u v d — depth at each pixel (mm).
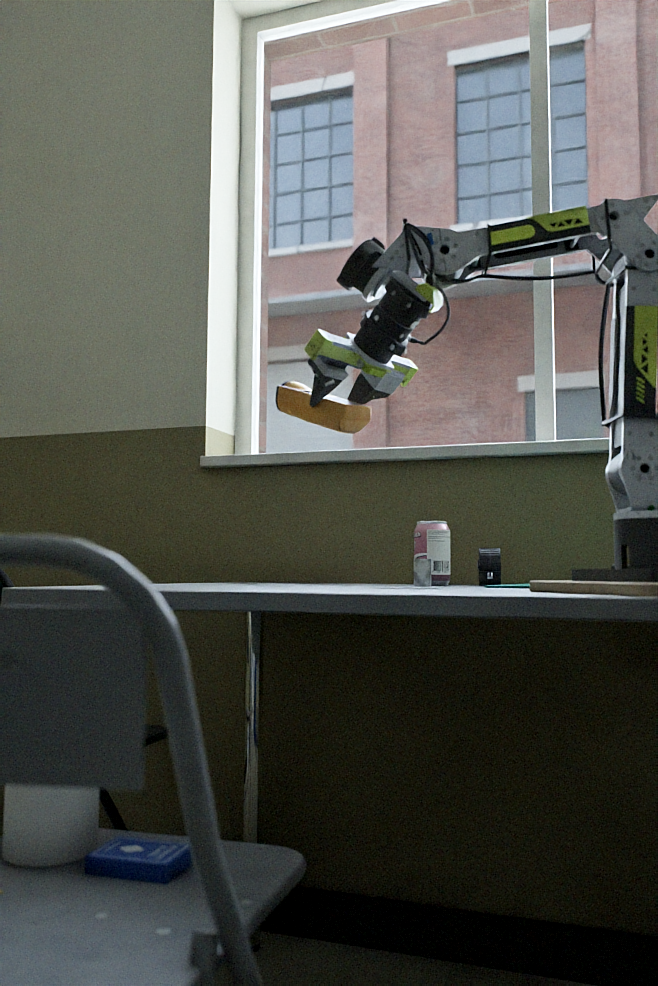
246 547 1869
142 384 1997
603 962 1548
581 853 1582
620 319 1042
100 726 555
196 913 754
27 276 2140
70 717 559
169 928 722
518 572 1666
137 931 716
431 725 1698
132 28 2098
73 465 2043
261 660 1732
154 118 2052
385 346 1054
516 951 1600
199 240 1979
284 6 2122
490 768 1652
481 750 1660
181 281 1986
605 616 872
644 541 971
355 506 1792
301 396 1127
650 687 1568
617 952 1542
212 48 2014
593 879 1572
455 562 1710
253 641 1726
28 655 567
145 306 2013
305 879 1757
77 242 2097
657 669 1566
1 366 2143
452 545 1715
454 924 1643
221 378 2011
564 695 1617
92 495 2017
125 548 1973
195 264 1977
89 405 2042
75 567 556
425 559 1412
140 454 1982
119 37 2109
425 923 1662
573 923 1576
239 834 1815
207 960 655
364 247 1037
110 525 1993
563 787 1603
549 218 1018
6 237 2174
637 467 985
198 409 1940
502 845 1631
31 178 2164
